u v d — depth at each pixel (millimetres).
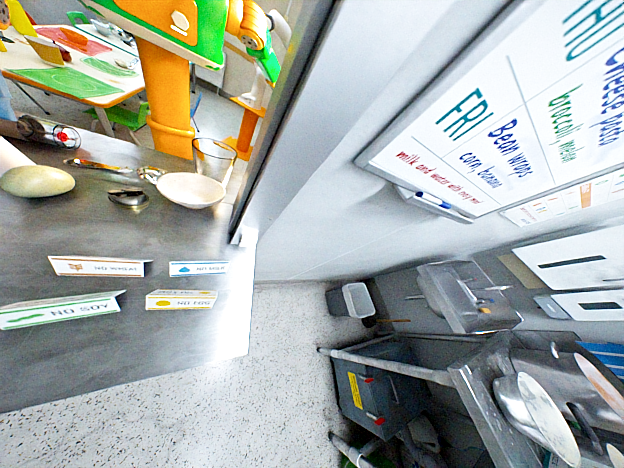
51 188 274
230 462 699
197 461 664
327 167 260
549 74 168
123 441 616
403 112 190
